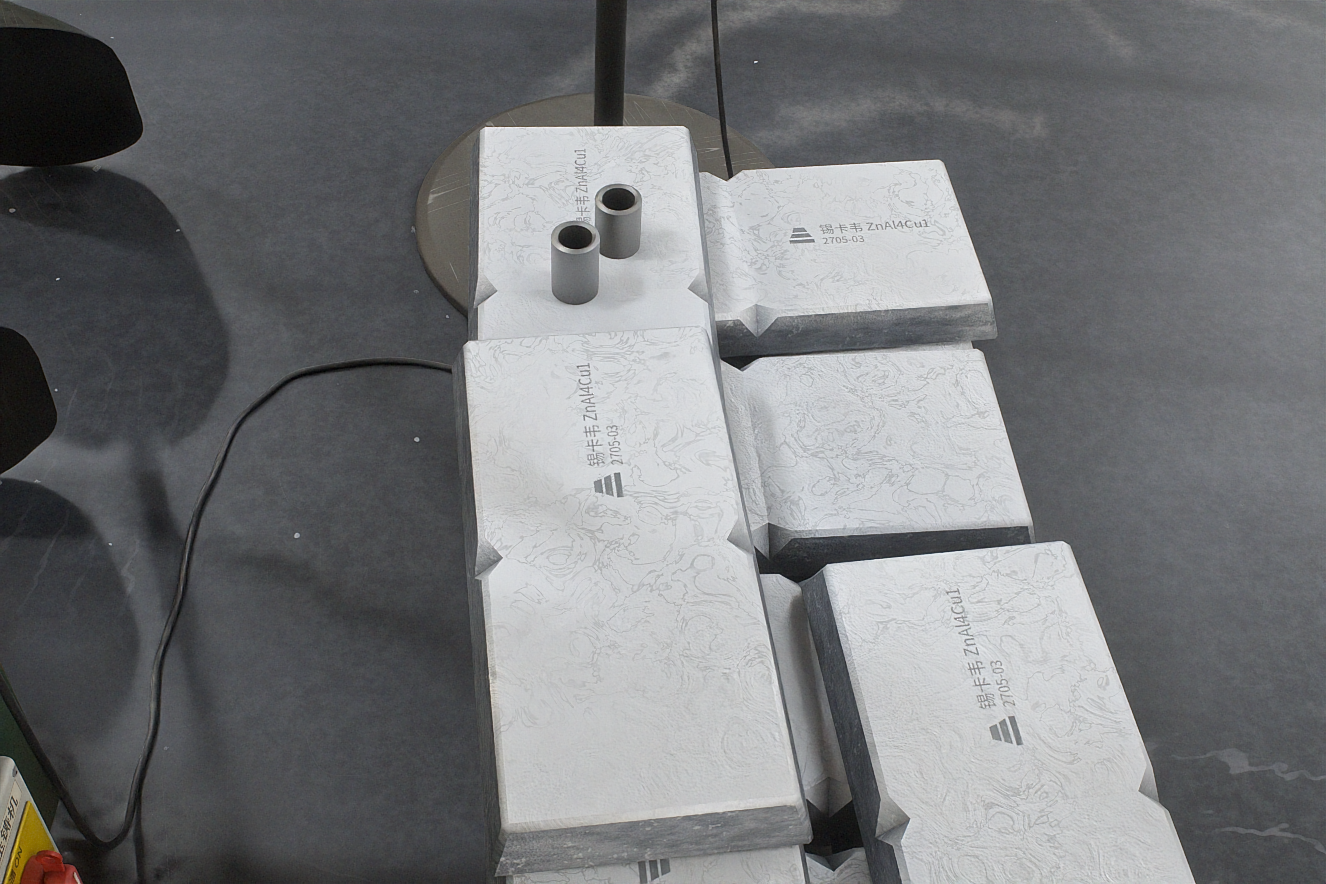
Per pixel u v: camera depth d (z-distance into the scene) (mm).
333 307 1981
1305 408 1957
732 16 2374
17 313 1949
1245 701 1700
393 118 2199
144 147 2140
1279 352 2012
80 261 2007
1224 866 1584
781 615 1366
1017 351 1991
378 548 1765
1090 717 1265
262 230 2056
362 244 2049
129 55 2253
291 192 2101
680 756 1174
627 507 1309
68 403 1868
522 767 1163
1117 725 1262
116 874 1524
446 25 2328
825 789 1278
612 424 1362
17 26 1768
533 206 1588
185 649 1676
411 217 2084
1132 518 1841
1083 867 1188
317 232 2059
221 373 1907
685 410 1375
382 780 1596
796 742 1293
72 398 1873
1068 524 1831
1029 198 2163
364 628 1702
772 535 1429
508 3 2367
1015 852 1192
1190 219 2153
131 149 2136
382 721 1636
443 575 1748
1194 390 1966
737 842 1173
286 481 1815
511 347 1409
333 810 1574
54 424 1747
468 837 1564
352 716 1638
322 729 1627
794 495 1445
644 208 1594
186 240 2039
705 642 1235
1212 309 2052
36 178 2094
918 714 1260
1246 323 2040
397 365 1928
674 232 1575
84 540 1753
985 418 1511
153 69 2238
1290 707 1698
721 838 1168
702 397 1385
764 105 2254
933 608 1321
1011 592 1334
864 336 1611
